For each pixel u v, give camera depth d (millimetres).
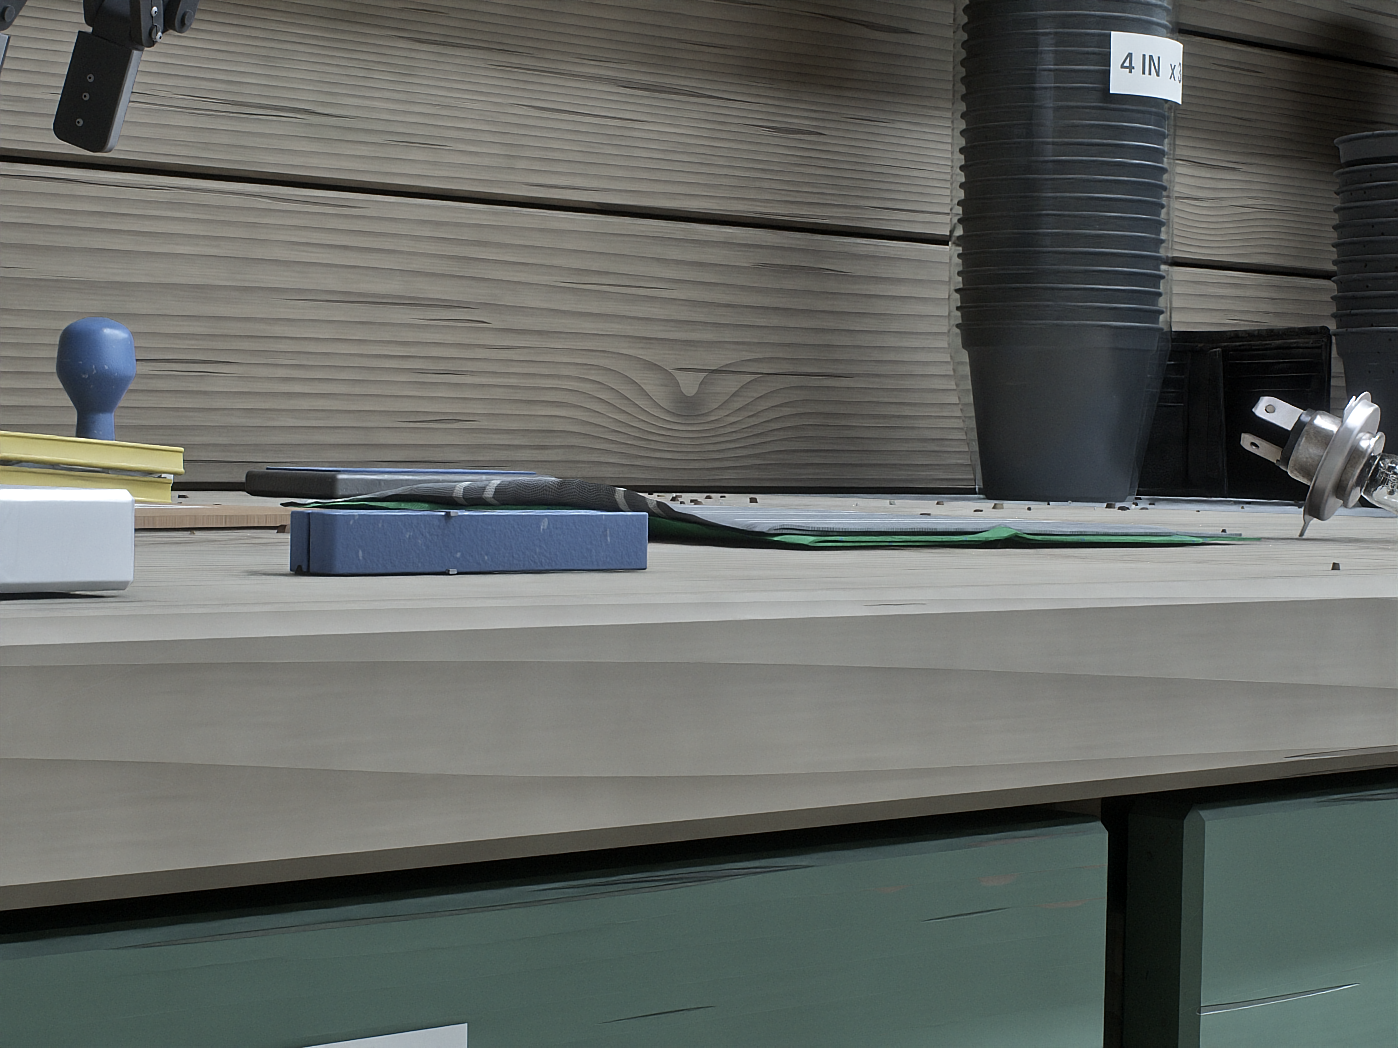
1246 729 574
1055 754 535
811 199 1579
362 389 1382
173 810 408
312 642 423
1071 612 537
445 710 440
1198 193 1805
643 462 1503
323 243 1365
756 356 1555
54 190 1268
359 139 1377
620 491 751
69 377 1161
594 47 1473
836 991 513
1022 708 528
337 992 440
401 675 434
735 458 1547
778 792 488
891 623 505
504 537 540
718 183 1533
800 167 1573
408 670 435
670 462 1516
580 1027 473
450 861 446
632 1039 481
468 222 1422
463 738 442
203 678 411
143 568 535
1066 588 541
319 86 1361
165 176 1309
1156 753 555
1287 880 601
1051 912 551
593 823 460
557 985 469
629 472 1497
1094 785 545
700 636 475
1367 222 1463
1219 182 1819
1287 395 1592
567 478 1469
